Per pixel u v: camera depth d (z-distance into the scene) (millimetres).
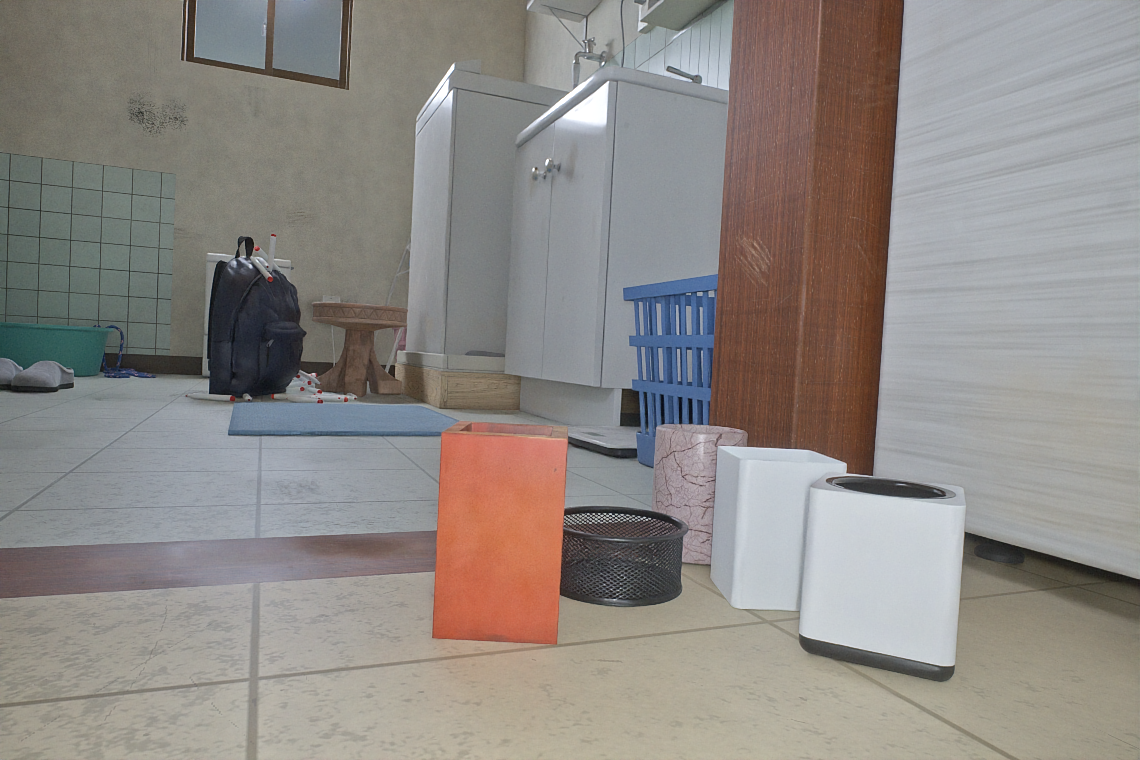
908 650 386
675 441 583
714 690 364
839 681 382
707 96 1532
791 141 660
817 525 407
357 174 3187
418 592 486
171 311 2940
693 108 1526
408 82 3249
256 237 3046
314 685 346
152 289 2908
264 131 3035
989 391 553
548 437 406
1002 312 545
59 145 2763
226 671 355
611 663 390
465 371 1997
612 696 352
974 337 566
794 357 646
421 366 2227
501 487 406
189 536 590
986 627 475
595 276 1477
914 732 331
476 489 406
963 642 446
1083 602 539
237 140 2998
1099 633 474
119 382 2317
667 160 1509
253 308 1975
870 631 394
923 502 383
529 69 3369
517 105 2163
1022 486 526
